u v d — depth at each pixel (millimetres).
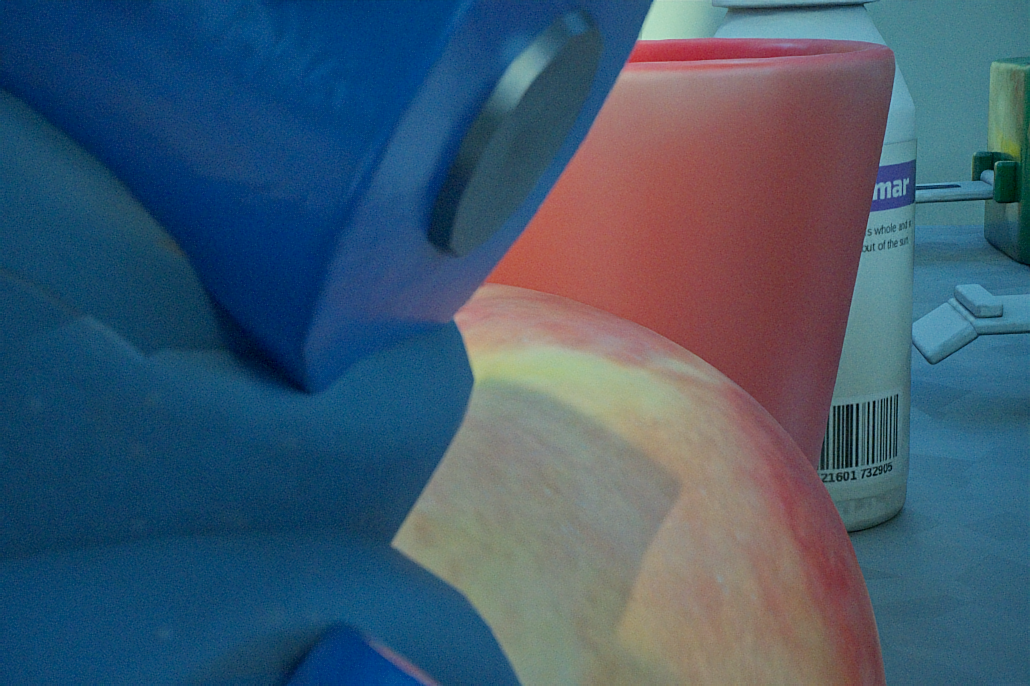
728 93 190
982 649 254
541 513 103
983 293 395
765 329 205
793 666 112
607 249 192
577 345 123
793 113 196
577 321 128
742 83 190
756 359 206
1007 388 416
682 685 103
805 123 198
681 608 106
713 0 307
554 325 126
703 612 108
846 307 224
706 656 106
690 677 104
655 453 114
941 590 279
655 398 119
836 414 300
